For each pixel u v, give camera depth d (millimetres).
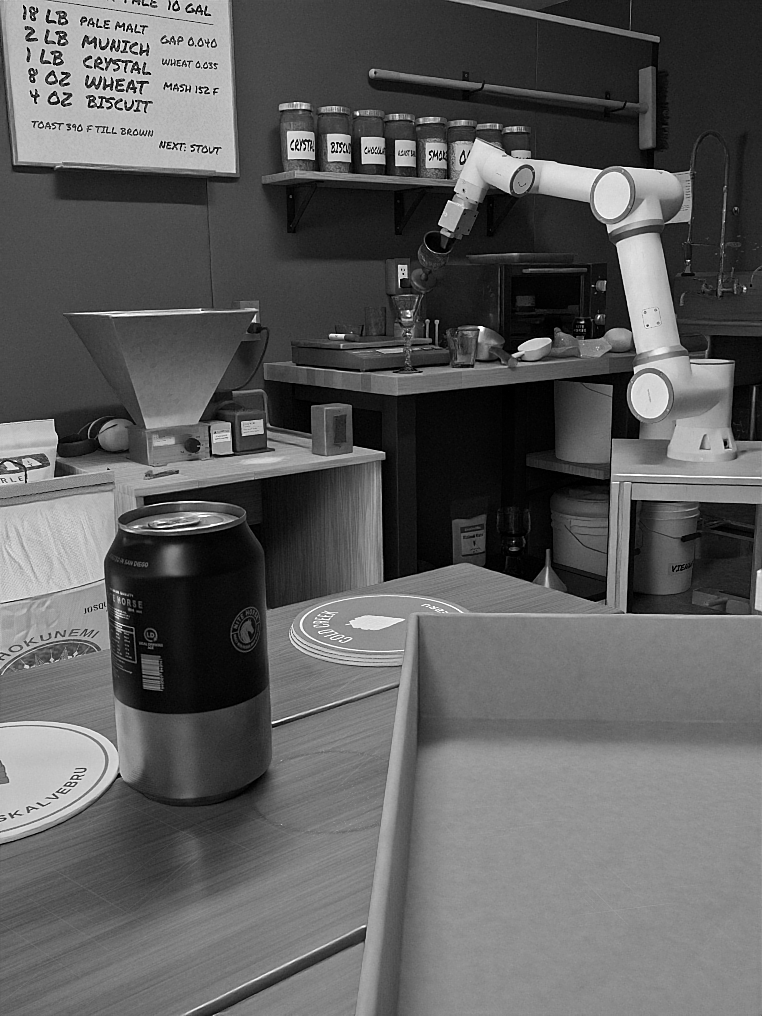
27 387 2404
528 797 358
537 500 3561
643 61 3523
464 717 423
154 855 333
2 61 2251
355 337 2568
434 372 2406
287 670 490
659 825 338
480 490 3381
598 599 2964
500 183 2398
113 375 2234
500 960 272
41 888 316
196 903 307
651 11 5725
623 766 379
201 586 340
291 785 378
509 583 624
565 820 342
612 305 3634
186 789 354
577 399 3243
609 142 3485
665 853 321
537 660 416
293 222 2752
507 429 3310
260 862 328
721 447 2157
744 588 3632
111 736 422
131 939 291
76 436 2456
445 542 3322
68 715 444
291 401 2749
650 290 2067
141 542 343
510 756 389
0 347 2350
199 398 2298
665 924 286
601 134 3455
